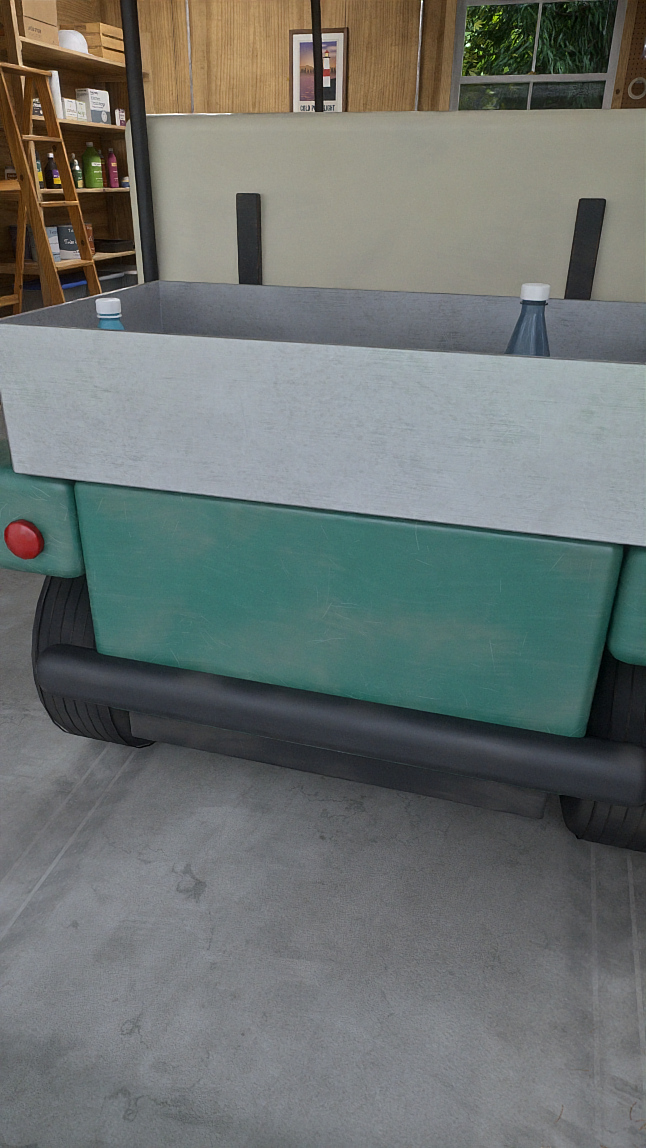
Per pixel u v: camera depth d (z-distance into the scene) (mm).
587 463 838
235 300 1346
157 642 1132
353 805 1421
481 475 877
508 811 1128
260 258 1359
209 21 5243
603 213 1179
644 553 883
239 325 1364
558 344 1233
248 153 1299
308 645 1060
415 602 984
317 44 2214
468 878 1275
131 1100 964
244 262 1361
